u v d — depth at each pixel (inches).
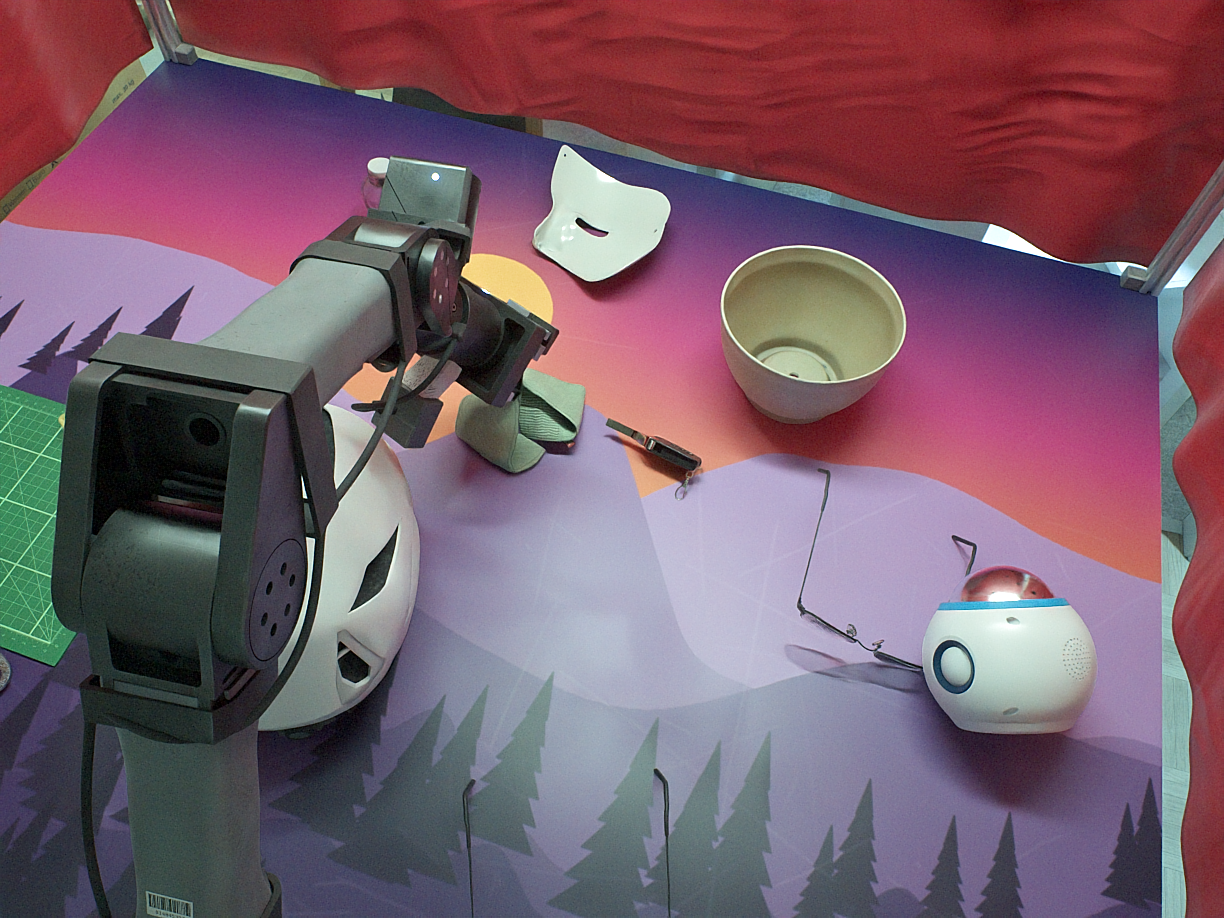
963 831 26.56
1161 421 68.74
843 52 36.30
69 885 25.13
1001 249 39.89
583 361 35.82
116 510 15.49
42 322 36.22
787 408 32.05
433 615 29.85
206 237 39.03
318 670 24.47
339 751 27.37
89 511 14.83
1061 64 34.26
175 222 39.48
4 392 34.17
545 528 31.72
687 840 26.26
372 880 25.45
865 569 31.17
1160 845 26.46
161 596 14.77
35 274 37.63
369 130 43.16
